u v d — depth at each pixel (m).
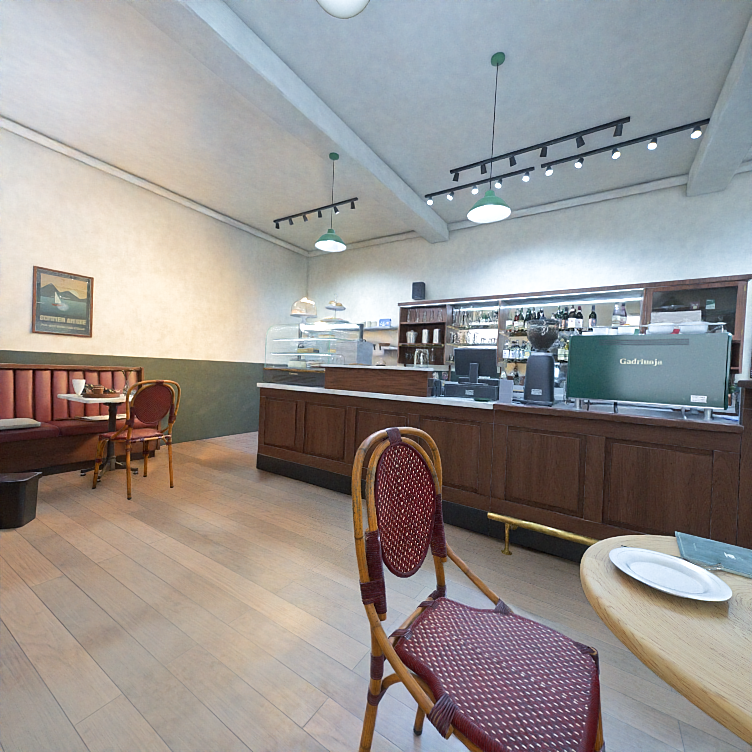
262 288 5.807
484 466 2.457
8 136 3.395
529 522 2.147
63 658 1.333
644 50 2.363
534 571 2.027
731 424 1.780
